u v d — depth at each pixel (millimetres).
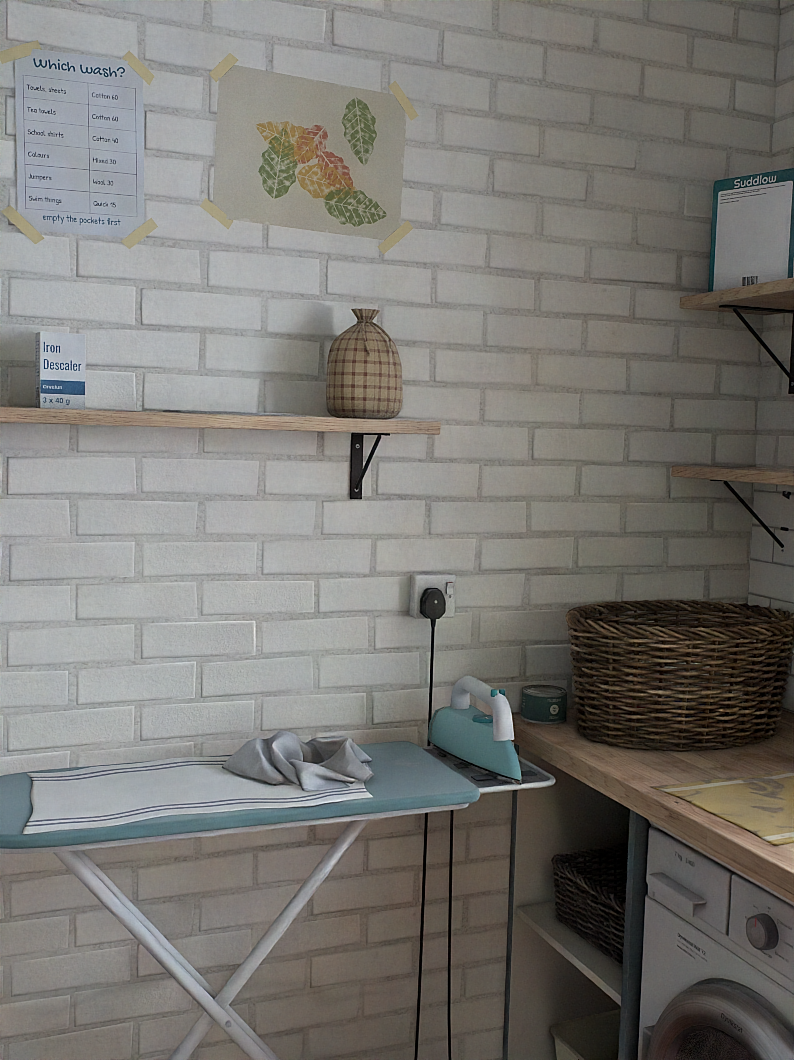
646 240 2321
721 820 1673
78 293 1918
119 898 1847
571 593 2335
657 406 2369
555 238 2247
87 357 1932
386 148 2093
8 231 1870
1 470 1899
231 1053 2148
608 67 2253
